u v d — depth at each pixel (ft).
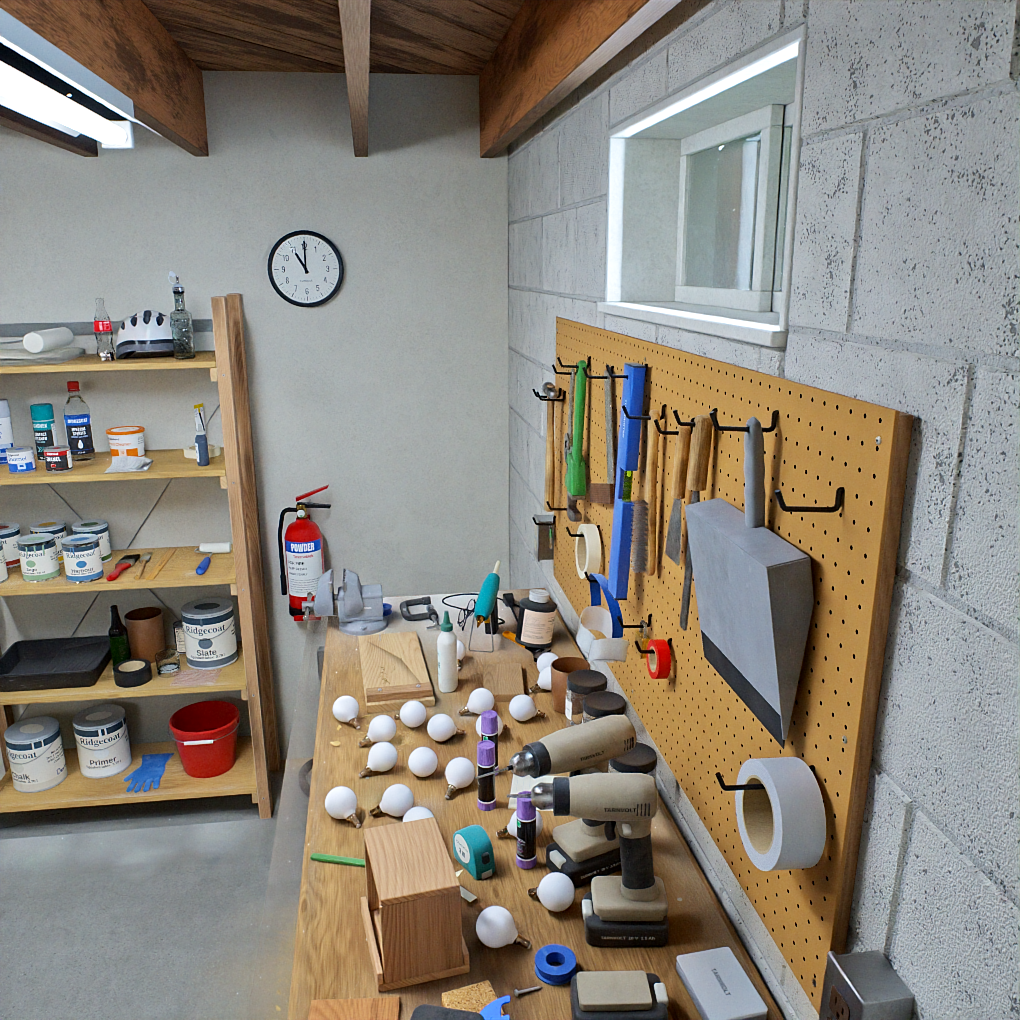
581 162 6.256
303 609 7.216
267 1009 7.168
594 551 5.781
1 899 8.406
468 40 7.632
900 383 2.593
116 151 8.782
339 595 7.165
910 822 2.660
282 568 9.855
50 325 9.087
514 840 4.613
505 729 5.699
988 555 2.240
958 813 2.405
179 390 9.500
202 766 9.682
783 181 4.408
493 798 4.864
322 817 4.811
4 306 9.008
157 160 8.862
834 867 2.952
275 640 10.426
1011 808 2.193
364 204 9.277
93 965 7.609
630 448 4.759
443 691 6.210
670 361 4.365
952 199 2.314
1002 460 2.172
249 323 9.425
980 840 2.316
